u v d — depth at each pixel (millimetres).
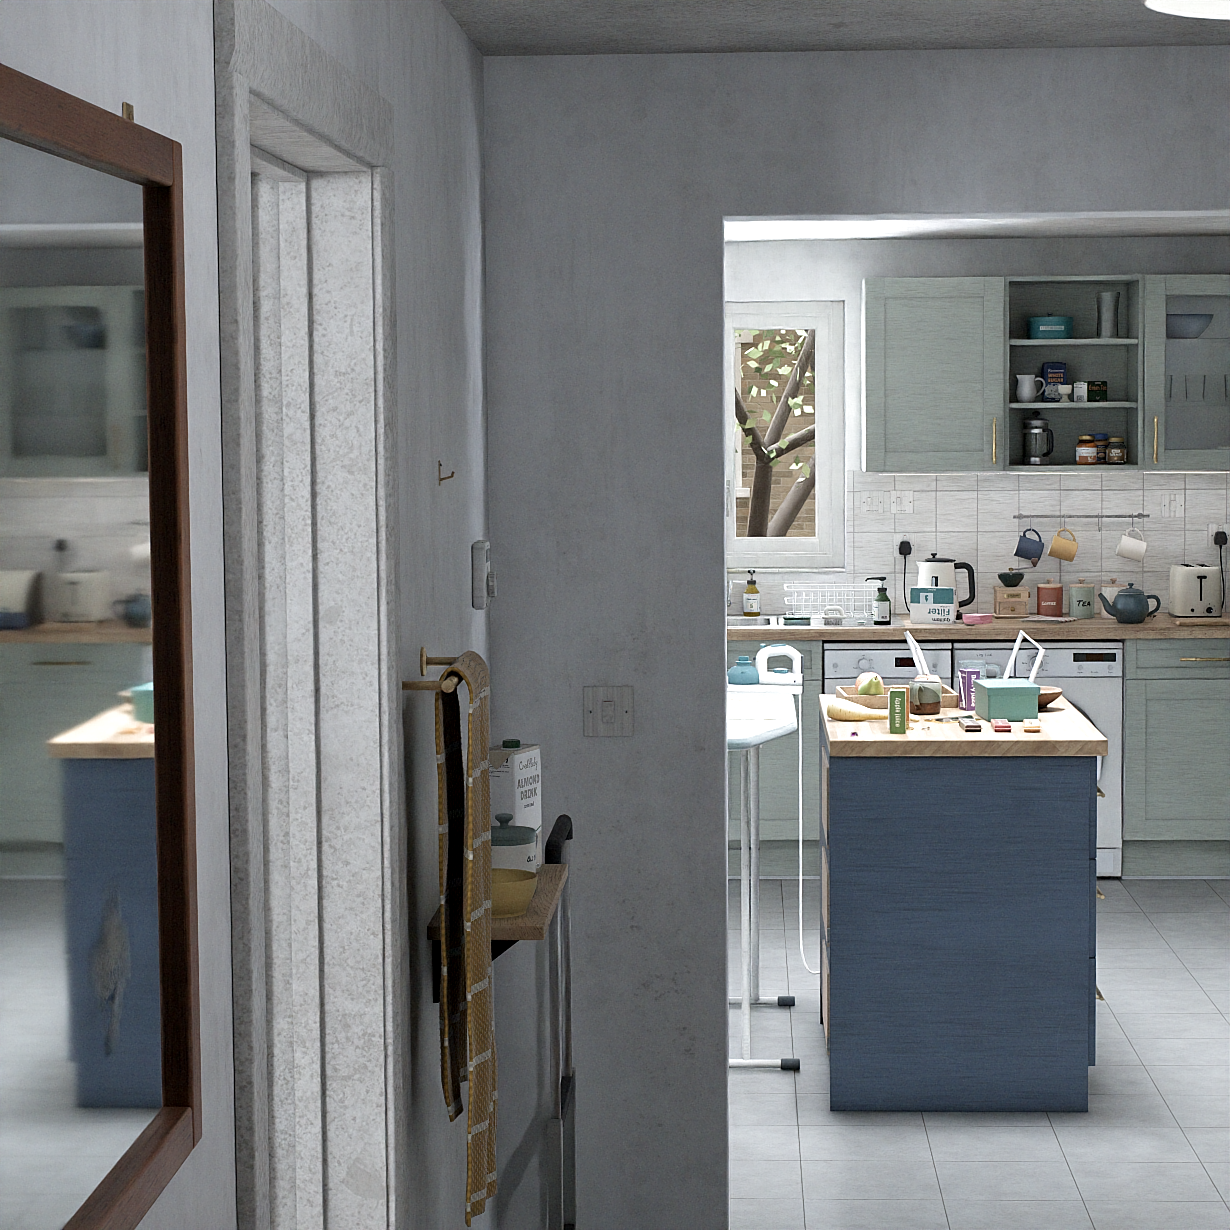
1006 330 9874
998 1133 6438
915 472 9960
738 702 7640
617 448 4620
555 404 4620
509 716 4665
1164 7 2146
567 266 4601
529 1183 4727
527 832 3928
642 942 4684
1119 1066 7067
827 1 3976
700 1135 4705
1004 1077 6621
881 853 6594
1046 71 4537
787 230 9521
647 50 4522
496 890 3748
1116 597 9773
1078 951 6589
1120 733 9708
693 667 4643
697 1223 4717
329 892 3265
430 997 3763
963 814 6577
